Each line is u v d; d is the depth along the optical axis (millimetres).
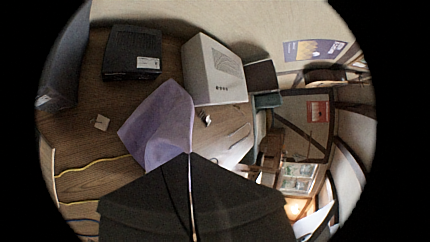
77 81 83
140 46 154
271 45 332
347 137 630
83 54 78
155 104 226
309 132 1660
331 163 1147
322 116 1371
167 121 144
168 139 100
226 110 475
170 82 249
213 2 138
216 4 146
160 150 116
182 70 291
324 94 1247
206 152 371
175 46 272
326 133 1316
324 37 118
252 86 503
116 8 67
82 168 94
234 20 209
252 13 167
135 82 198
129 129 169
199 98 263
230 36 298
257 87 486
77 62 64
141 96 211
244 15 181
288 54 381
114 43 111
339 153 863
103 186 125
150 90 227
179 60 287
